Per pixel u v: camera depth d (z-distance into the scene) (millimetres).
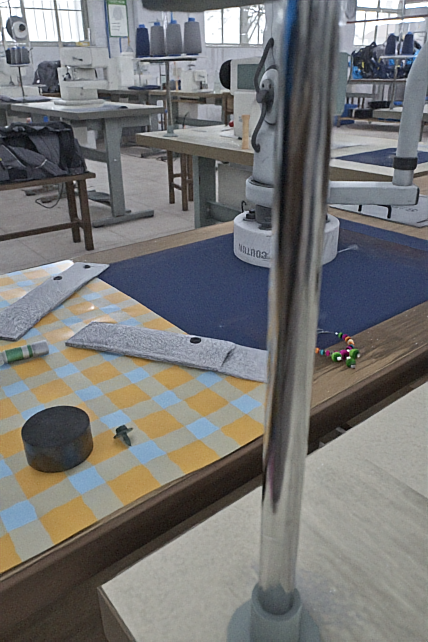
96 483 327
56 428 342
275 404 172
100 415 391
